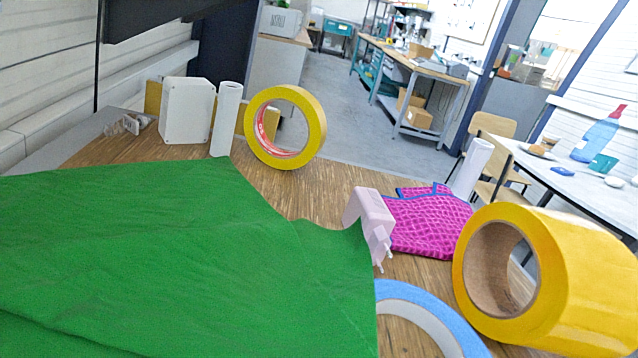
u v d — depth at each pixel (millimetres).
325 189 437
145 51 936
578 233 197
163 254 281
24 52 473
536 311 194
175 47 1152
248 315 244
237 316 242
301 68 3196
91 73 683
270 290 269
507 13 2859
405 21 5183
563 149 2017
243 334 226
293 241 326
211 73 1490
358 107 4730
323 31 9154
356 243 317
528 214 216
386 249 282
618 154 1698
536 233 206
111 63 758
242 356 203
